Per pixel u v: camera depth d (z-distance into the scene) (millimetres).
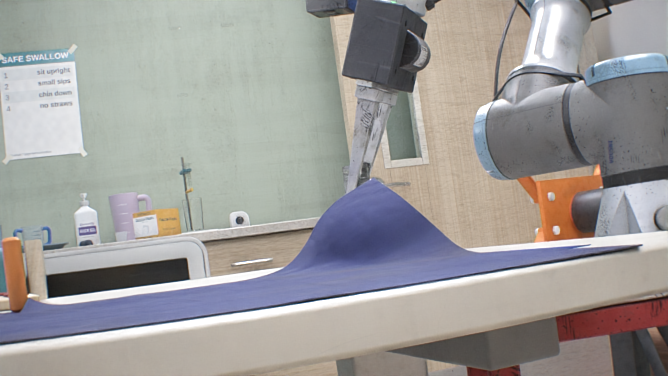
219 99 3470
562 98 863
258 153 3500
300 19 3624
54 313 539
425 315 404
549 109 868
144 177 3336
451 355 523
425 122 3358
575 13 991
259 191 3484
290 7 3615
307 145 3574
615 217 815
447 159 3372
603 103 826
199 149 3421
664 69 811
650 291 450
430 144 3355
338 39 3274
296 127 3566
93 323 395
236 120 3485
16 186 3167
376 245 718
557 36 964
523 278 424
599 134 832
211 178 3425
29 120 3207
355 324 392
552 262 435
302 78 3598
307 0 858
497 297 418
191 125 3421
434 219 3325
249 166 3482
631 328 665
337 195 3593
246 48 3531
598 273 439
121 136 3323
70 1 3309
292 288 500
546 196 2048
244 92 3508
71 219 3224
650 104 803
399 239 713
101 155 3289
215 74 3476
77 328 380
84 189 3253
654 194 795
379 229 720
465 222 3369
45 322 457
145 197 3125
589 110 835
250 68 3528
